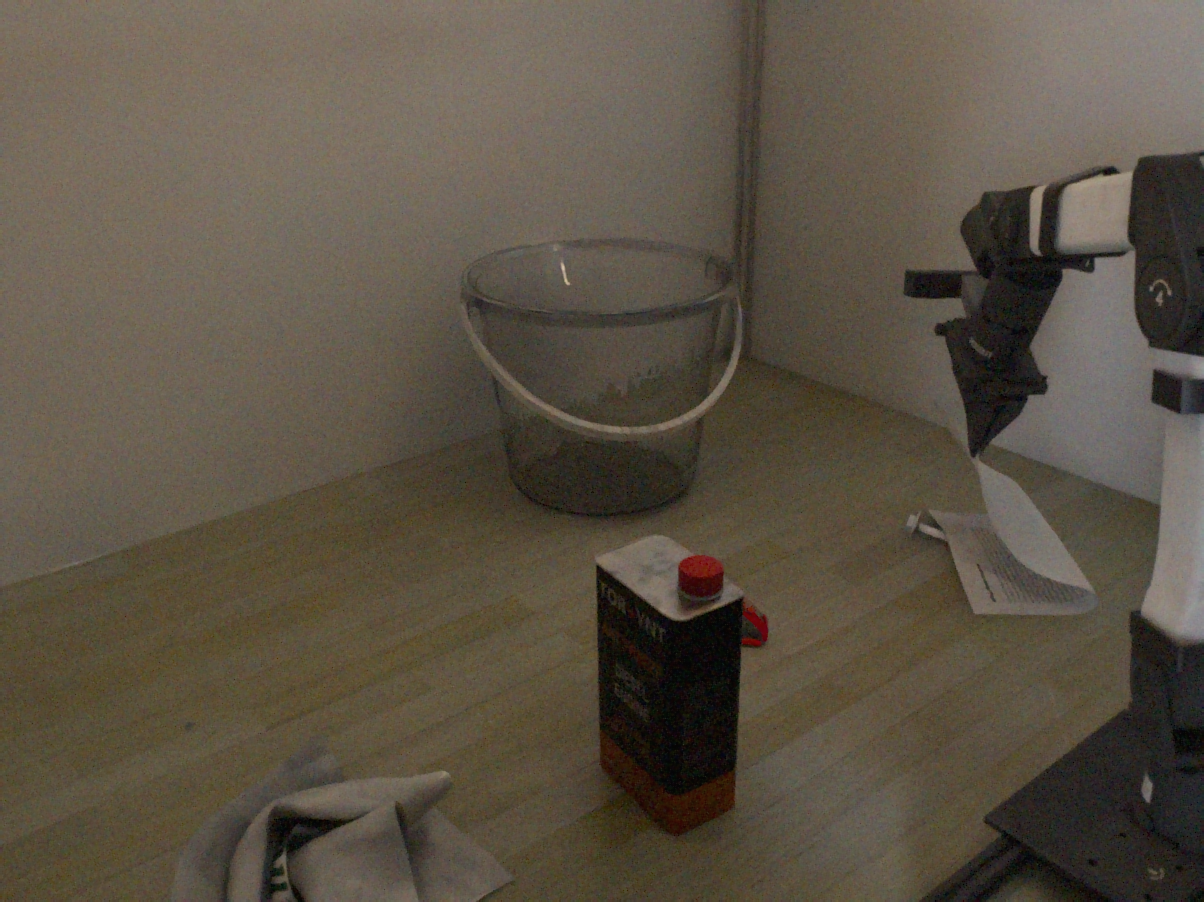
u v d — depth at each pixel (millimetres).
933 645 1068
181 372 1235
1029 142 1319
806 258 1637
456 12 1305
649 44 1493
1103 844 787
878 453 1454
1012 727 958
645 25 1479
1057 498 1335
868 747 938
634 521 1298
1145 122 1209
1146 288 744
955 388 1495
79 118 1092
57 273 1124
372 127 1285
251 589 1176
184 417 1254
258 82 1188
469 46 1329
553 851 837
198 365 1245
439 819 867
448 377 1460
